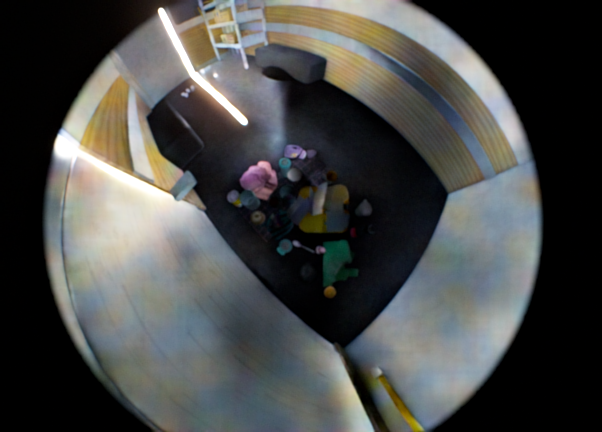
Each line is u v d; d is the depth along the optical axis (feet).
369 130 3.360
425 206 3.050
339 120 3.383
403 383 0.870
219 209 2.977
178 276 1.032
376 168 3.168
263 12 1.583
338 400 0.859
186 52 2.659
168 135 2.299
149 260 0.819
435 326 1.259
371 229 2.213
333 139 3.268
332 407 0.714
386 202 3.040
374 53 1.780
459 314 0.998
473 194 1.967
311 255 2.857
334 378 1.312
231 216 2.956
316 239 2.904
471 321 0.721
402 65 1.581
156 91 3.213
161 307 0.641
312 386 0.961
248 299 1.813
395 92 2.434
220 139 3.260
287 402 0.614
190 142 2.689
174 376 0.326
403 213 3.008
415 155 3.295
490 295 0.637
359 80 2.915
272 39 2.911
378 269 2.814
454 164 2.390
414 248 2.881
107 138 0.643
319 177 3.082
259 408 0.452
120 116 1.007
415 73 1.530
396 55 1.458
